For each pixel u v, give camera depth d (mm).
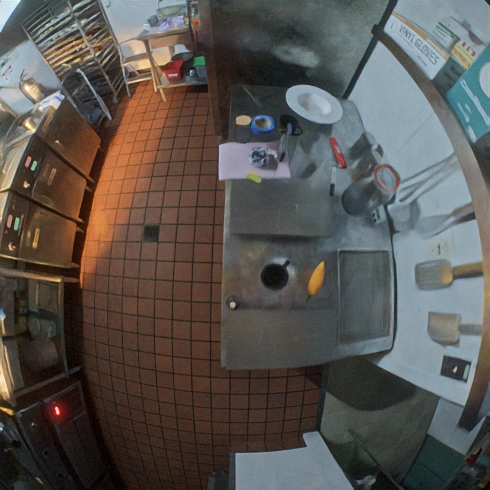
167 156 1716
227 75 812
